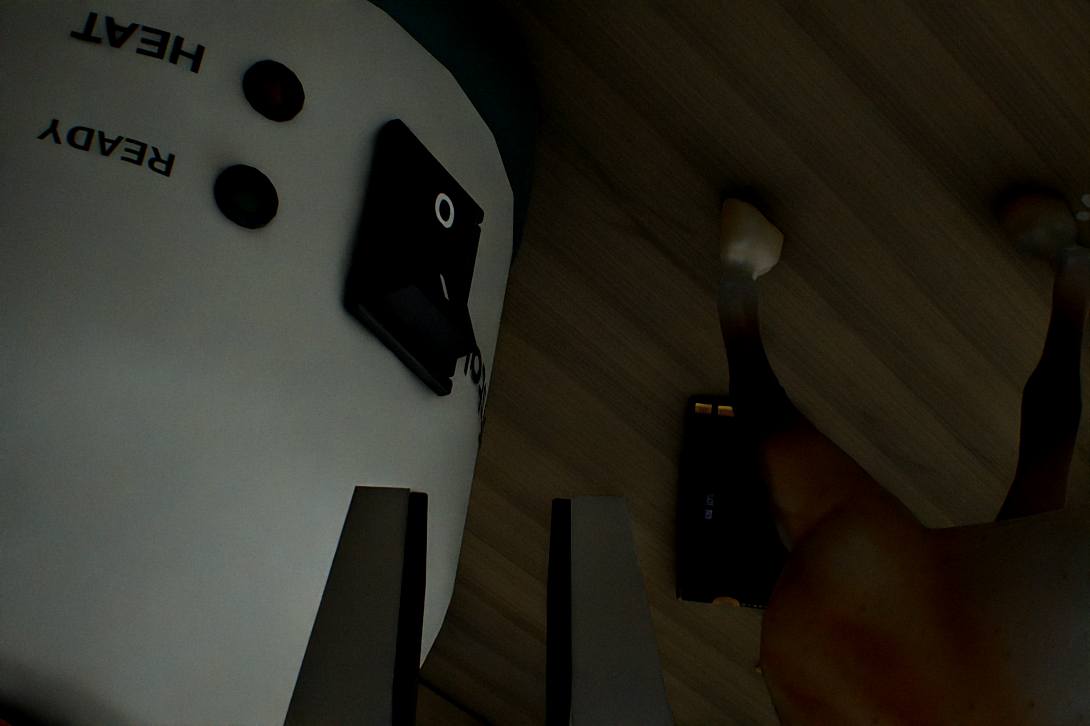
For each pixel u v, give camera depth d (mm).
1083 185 386
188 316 293
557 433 474
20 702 305
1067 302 371
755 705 566
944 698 315
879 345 433
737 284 387
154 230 296
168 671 305
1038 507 353
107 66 306
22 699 304
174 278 294
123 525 293
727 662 549
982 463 462
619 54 375
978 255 406
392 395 315
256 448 296
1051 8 353
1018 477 358
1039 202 387
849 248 409
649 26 369
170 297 293
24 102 300
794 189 398
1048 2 352
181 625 302
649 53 374
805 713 328
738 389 371
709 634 538
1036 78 366
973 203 394
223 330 295
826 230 406
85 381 286
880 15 359
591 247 420
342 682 232
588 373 454
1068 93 368
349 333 310
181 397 290
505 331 446
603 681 234
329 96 321
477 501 501
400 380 318
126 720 307
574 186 405
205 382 292
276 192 307
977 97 372
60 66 304
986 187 390
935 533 337
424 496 258
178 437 291
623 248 418
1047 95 369
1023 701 307
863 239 407
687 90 380
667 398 457
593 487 490
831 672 327
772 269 418
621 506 258
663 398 458
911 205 397
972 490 471
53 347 285
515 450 481
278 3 322
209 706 312
